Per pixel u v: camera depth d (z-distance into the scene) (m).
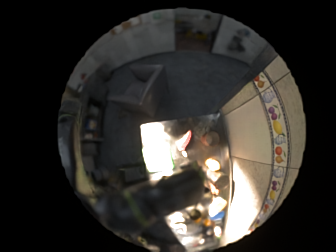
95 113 1.112
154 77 0.733
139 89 0.948
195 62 1.692
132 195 0.056
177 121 0.500
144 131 0.484
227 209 0.320
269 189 0.103
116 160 1.243
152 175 0.441
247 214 0.147
